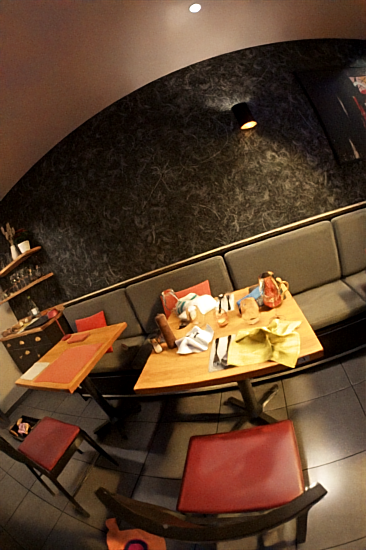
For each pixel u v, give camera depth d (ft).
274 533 1.354
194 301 3.928
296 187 4.568
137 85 4.268
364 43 2.120
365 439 2.047
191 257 5.592
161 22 2.171
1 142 3.628
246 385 3.465
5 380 6.847
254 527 0.512
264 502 1.239
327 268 4.492
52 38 1.644
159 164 5.101
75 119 4.649
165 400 5.367
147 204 5.520
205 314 3.851
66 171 5.648
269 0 1.561
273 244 4.640
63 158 5.522
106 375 5.472
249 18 2.225
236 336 2.781
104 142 5.145
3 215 6.773
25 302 7.951
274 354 2.093
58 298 7.322
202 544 1.357
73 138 5.247
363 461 1.719
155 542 1.642
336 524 1.016
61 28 1.516
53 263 6.851
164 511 1.231
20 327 7.487
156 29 2.352
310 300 4.439
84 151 5.334
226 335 2.958
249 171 4.713
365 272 4.184
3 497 2.286
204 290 5.116
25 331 6.308
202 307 3.812
